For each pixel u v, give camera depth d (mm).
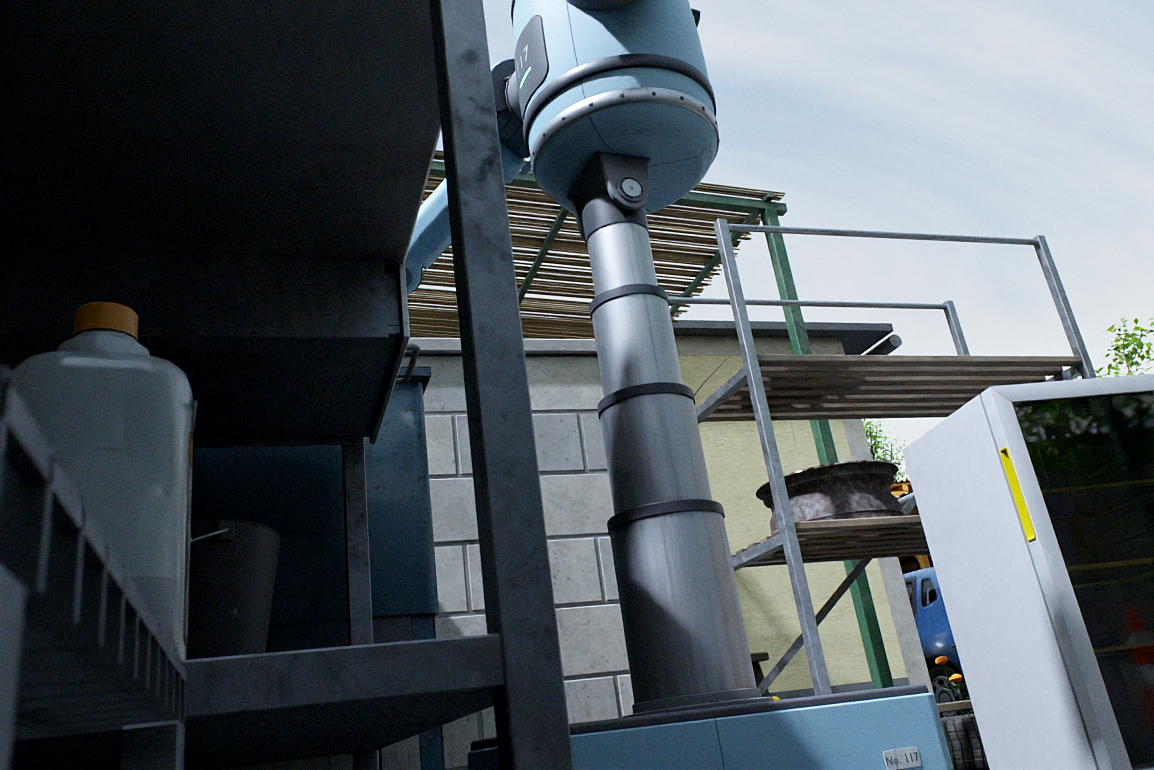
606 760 999
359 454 1567
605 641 2700
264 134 979
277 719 557
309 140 996
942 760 1145
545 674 536
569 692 2614
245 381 1299
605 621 2724
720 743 1052
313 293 1196
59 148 961
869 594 3218
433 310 4612
